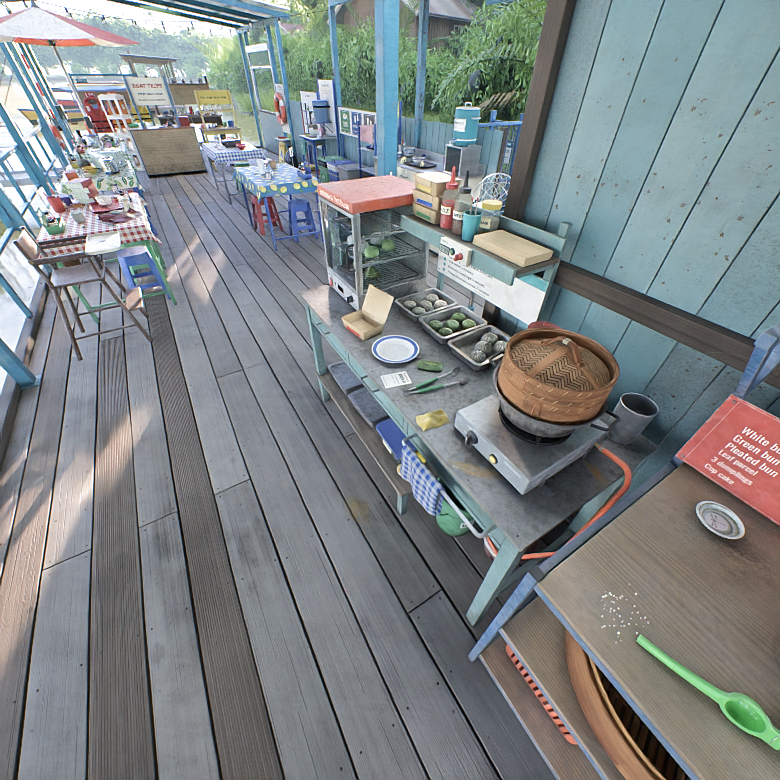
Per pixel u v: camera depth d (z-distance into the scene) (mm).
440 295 1766
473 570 1576
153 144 7067
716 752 560
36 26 4407
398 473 1662
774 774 543
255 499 1829
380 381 1324
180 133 7182
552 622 999
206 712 1219
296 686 1272
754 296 869
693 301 980
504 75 8946
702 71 813
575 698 877
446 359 1429
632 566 773
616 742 760
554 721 1080
